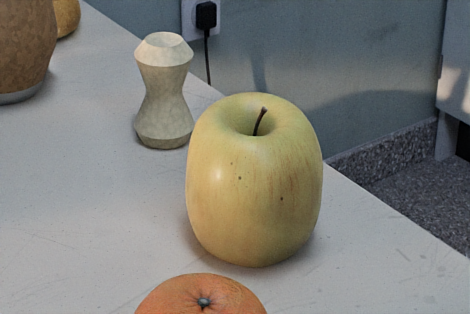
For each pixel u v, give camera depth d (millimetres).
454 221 2014
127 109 632
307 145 465
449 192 2117
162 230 509
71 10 728
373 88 2053
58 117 619
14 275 470
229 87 1787
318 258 491
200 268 480
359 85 2021
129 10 1587
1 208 523
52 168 562
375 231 515
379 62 2037
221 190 455
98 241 498
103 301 455
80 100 642
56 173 557
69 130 604
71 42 728
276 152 454
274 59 1837
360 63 1999
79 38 735
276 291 466
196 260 486
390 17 2011
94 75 677
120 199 535
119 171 561
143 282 469
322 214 528
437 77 2147
